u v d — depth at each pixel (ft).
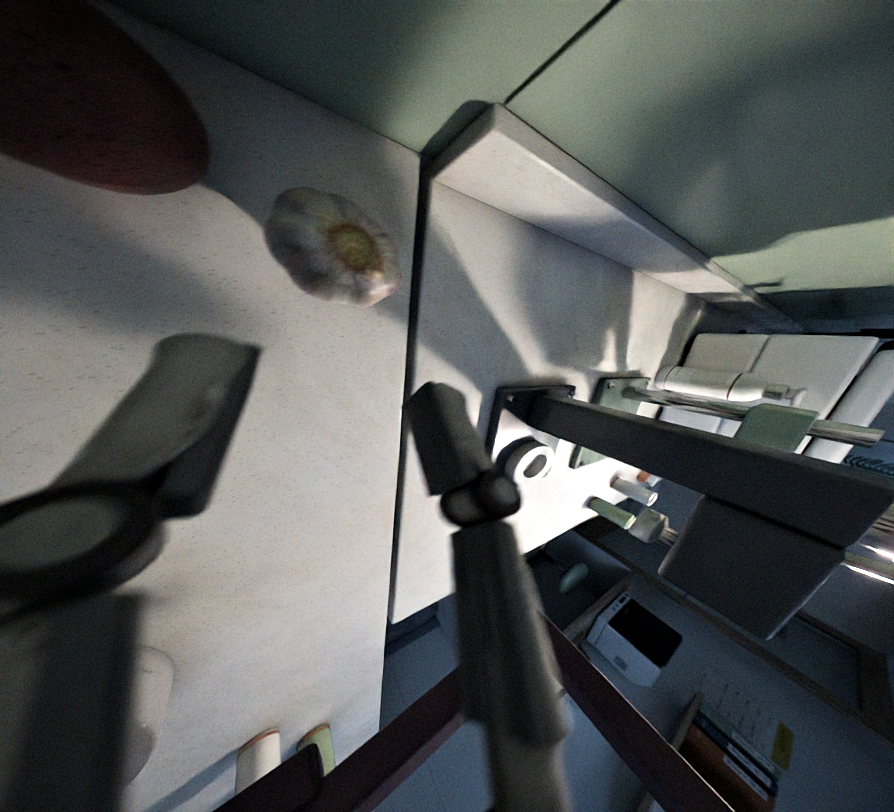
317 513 0.744
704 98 0.386
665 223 0.761
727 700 5.890
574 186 0.565
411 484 0.893
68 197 0.361
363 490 0.798
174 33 0.357
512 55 0.349
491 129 0.433
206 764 0.874
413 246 0.617
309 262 0.355
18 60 0.221
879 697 5.758
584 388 1.248
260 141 0.433
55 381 0.414
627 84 0.374
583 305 1.019
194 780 0.872
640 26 0.307
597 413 0.797
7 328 0.374
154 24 0.347
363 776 0.524
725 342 1.541
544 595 8.032
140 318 0.436
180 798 0.869
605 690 0.619
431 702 0.620
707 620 7.110
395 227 0.583
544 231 0.796
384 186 0.544
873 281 1.109
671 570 0.658
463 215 0.651
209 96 0.391
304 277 0.370
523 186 0.579
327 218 0.342
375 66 0.378
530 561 9.154
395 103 0.436
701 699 5.340
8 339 0.377
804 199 0.601
